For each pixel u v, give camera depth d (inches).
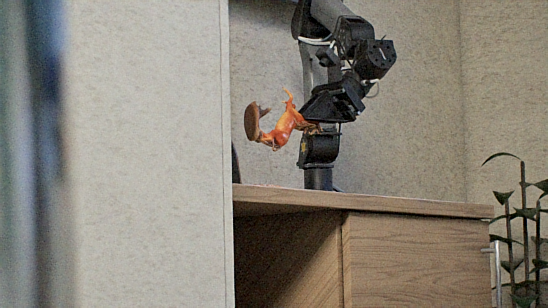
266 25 129.14
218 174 85.32
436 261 118.23
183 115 83.23
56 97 5.10
